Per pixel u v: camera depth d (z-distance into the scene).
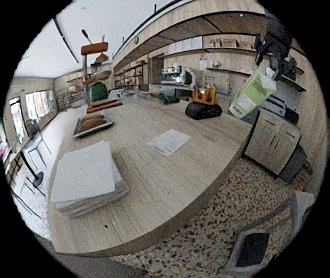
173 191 0.138
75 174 0.107
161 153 0.211
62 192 0.075
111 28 1.630
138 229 0.087
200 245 0.488
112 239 0.068
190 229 0.644
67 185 0.087
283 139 0.701
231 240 0.446
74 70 4.888
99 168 0.124
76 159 0.133
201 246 0.477
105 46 0.384
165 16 1.142
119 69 6.972
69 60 2.652
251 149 1.195
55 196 0.065
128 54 3.171
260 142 1.043
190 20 0.921
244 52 0.960
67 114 4.194
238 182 1.025
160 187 0.144
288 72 0.060
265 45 0.078
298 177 0.467
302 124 0.512
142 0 0.616
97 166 0.126
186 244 0.517
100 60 0.457
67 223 0.059
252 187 0.906
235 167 1.253
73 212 0.072
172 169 0.175
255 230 0.364
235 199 0.834
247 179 1.033
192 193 0.133
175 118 0.381
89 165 0.126
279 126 0.730
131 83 4.581
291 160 0.643
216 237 0.525
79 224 0.069
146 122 0.348
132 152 0.213
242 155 1.371
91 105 0.545
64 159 0.128
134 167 0.177
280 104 0.730
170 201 0.124
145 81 4.257
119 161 0.188
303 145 0.523
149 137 0.265
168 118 0.380
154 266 0.324
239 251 0.255
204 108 0.356
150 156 0.204
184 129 0.305
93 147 0.165
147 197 0.128
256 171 1.114
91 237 0.060
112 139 0.256
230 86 1.643
